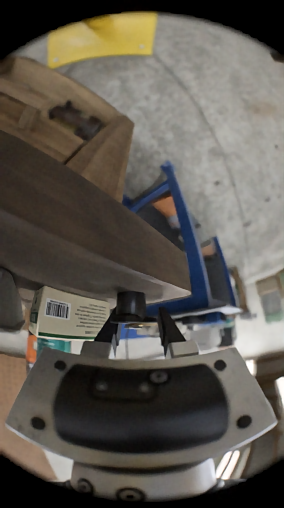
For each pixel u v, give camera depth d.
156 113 0.496
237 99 0.328
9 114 0.052
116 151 0.217
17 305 0.094
